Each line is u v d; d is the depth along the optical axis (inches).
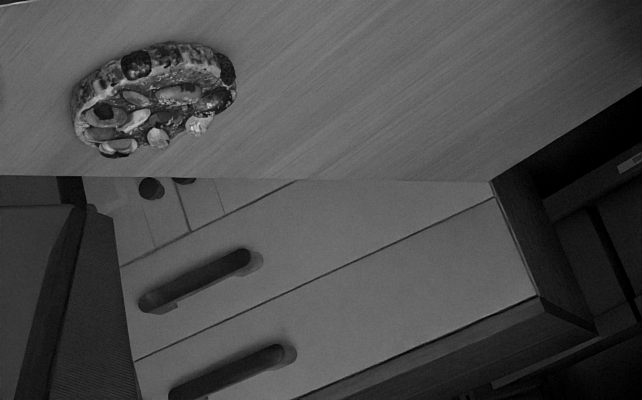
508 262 45.77
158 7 14.10
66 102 15.66
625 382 90.12
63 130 16.49
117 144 16.31
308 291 48.96
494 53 19.97
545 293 47.97
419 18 17.36
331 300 48.47
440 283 46.73
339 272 48.57
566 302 55.55
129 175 19.19
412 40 18.09
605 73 23.42
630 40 21.95
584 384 92.93
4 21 12.99
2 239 29.18
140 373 51.47
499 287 45.72
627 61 23.18
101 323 4.54
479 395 85.88
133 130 16.29
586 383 92.79
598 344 78.54
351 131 21.18
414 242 47.50
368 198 48.67
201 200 51.81
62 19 13.48
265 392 48.88
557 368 85.91
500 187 49.85
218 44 15.73
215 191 51.61
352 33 17.01
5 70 14.12
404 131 22.30
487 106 22.69
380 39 17.60
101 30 14.11
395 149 23.19
